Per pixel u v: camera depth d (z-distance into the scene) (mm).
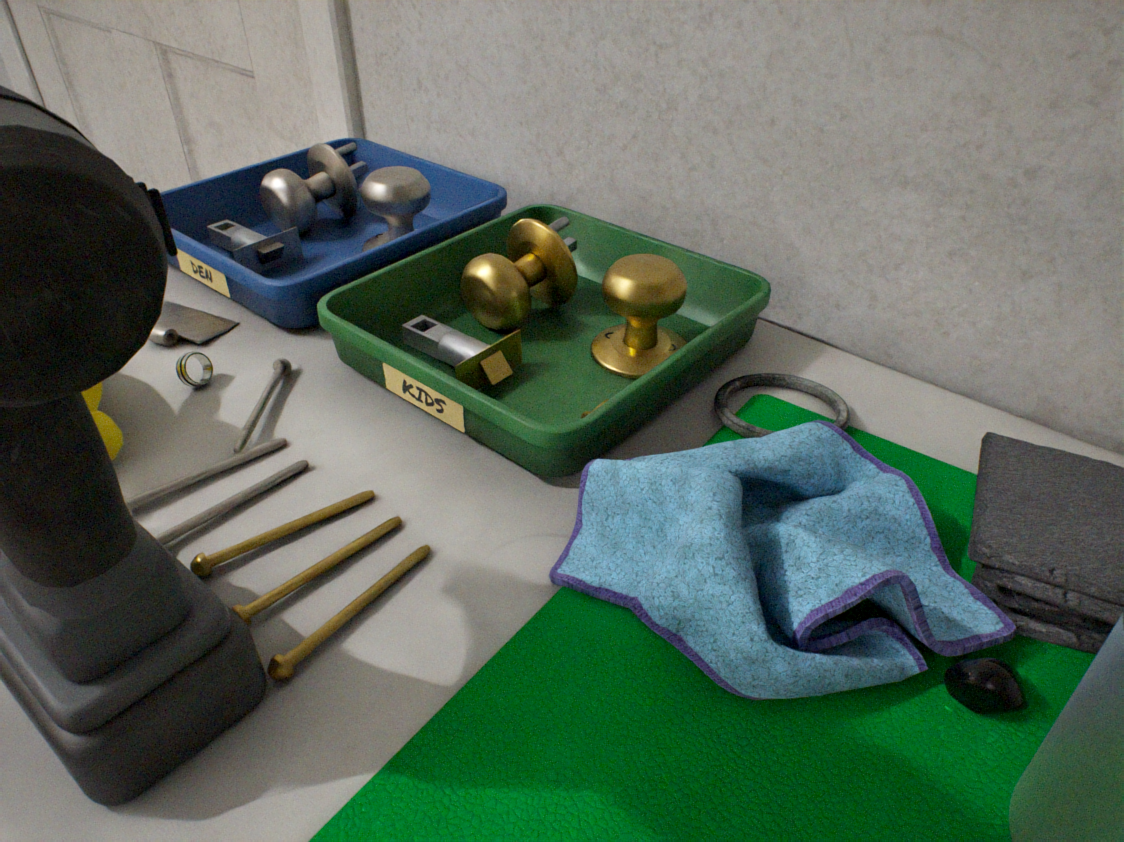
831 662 323
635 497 380
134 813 304
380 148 752
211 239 675
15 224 152
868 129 510
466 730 327
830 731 327
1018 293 497
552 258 566
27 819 302
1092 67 422
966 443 481
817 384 513
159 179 1218
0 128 154
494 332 573
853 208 540
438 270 590
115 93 1189
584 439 425
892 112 496
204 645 308
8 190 150
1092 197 449
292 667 346
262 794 310
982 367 532
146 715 294
